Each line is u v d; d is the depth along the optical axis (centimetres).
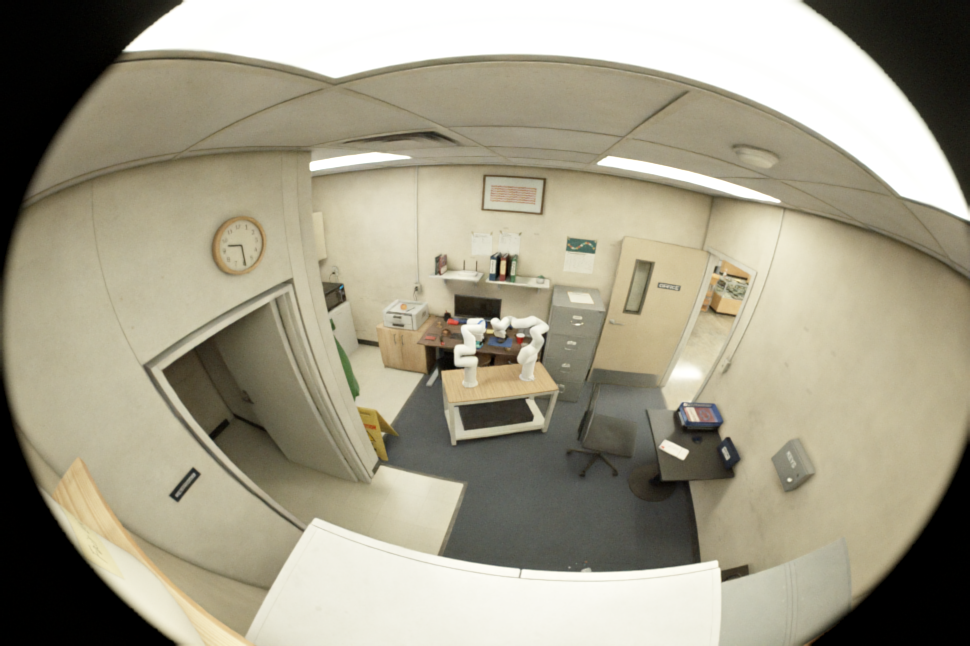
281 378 154.4
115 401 39.9
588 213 285.1
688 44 15.1
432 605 26.2
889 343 54.7
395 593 27.5
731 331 211.8
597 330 285.9
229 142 54.3
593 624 22.1
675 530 174.4
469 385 255.1
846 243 83.4
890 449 37.2
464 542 177.8
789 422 120.0
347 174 299.2
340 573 29.0
